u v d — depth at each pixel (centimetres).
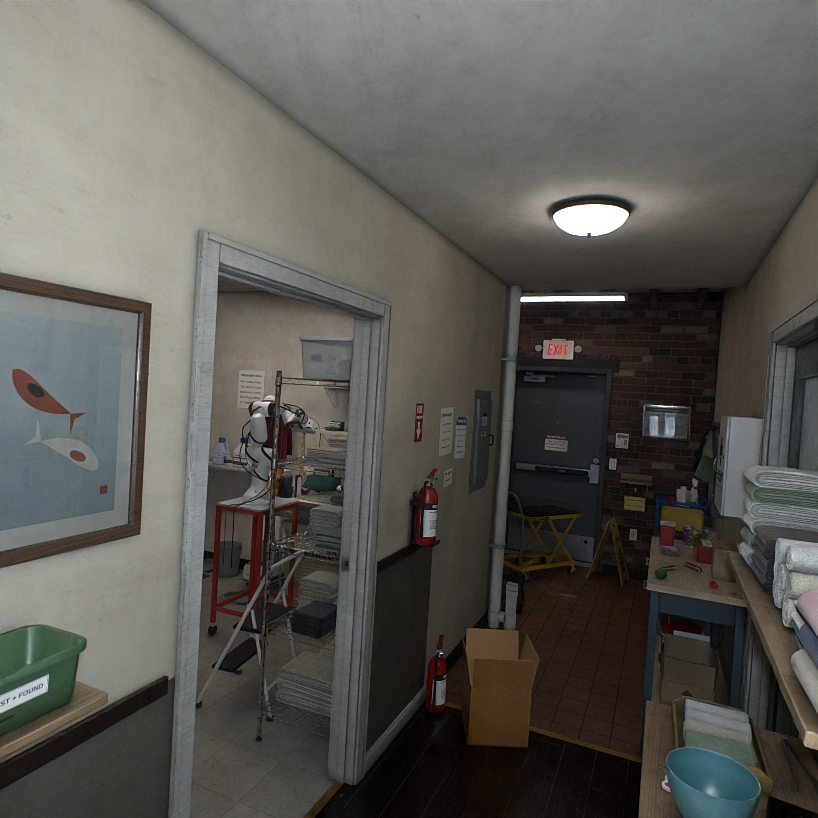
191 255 151.9
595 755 291.5
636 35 134.1
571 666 388.0
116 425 133.6
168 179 143.5
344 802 247.5
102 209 127.6
